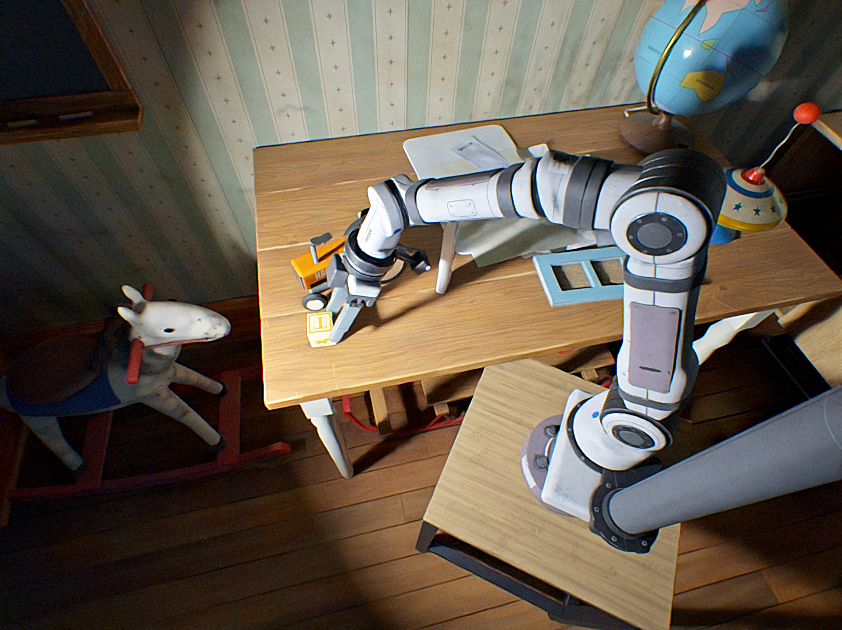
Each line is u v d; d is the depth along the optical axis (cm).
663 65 82.0
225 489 127.8
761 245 84.8
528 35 91.0
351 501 126.9
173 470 126.0
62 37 72.7
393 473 131.4
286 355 69.2
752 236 86.1
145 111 86.5
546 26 90.3
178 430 136.9
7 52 72.7
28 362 93.2
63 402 94.7
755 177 75.3
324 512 125.1
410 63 90.3
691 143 99.3
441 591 115.4
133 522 122.5
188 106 87.5
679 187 30.1
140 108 83.7
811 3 99.4
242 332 152.8
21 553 117.7
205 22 76.5
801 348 138.0
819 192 148.6
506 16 86.9
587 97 106.8
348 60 87.1
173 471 125.8
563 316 74.6
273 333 71.3
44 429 103.8
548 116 106.3
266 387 66.2
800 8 99.8
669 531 73.8
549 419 79.3
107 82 79.0
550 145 100.1
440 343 71.1
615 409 52.2
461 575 117.5
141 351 87.0
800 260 82.9
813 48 109.8
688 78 80.4
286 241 82.2
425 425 139.7
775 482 32.5
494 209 40.2
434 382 132.8
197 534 121.2
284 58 84.2
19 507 123.8
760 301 77.4
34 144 87.0
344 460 111.8
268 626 110.4
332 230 84.0
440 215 44.7
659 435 50.3
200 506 125.1
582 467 61.1
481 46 90.7
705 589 117.2
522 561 70.9
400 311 74.3
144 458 132.0
